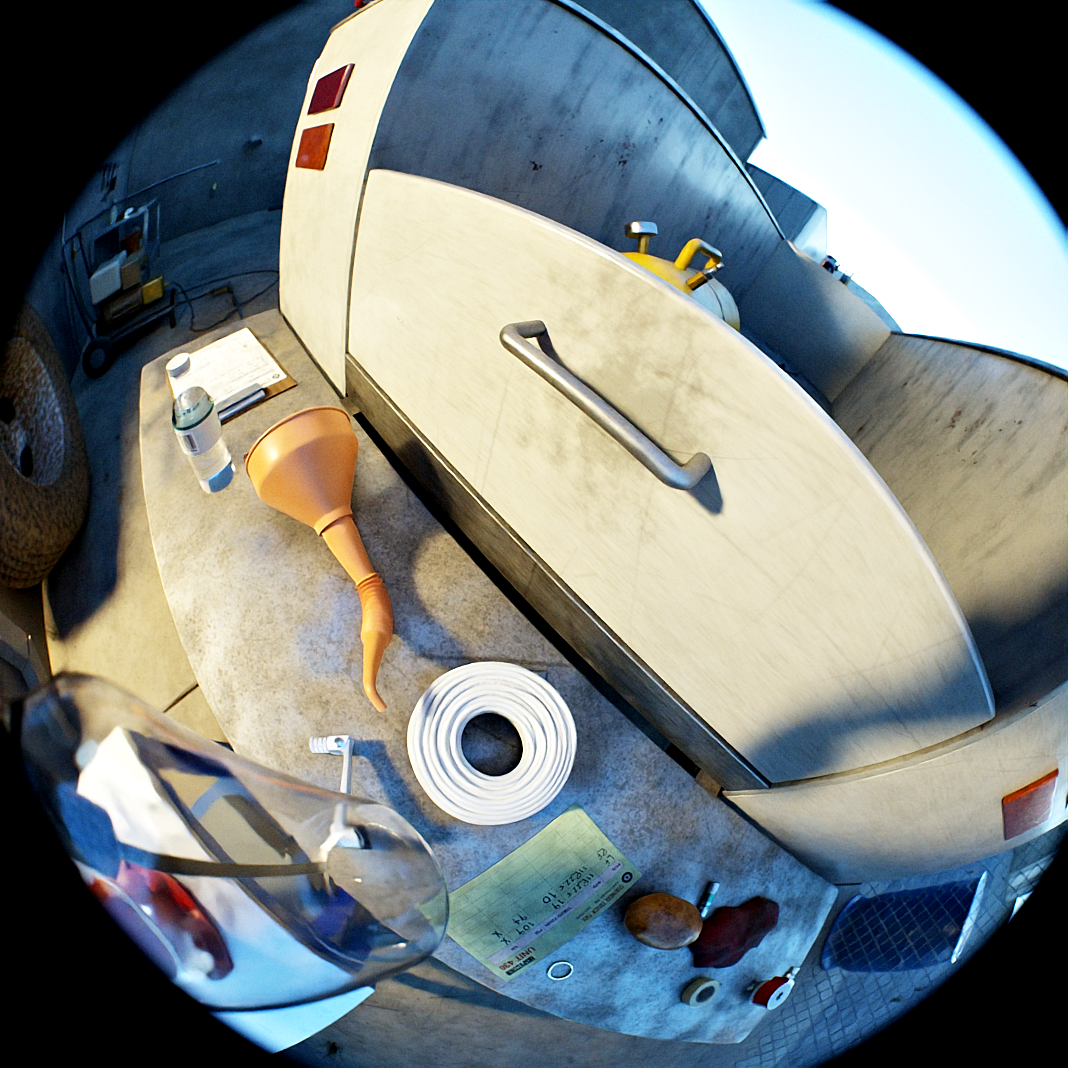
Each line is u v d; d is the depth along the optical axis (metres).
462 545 1.114
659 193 0.645
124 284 0.540
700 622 0.302
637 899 0.275
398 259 0.310
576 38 0.171
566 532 0.358
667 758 0.409
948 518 0.348
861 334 1.491
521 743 0.366
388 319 0.373
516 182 0.423
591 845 0.317
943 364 0.569
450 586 0.439
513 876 0.272
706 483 0.239
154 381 0.375
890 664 0.190
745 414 0.198
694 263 1.091
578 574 0.378
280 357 0.532
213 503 0.352
